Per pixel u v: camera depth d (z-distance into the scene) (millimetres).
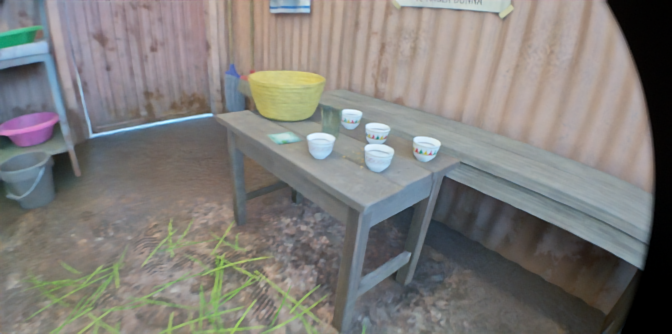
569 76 756
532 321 794
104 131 1904
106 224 1104
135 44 1838
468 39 949
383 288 905
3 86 1395
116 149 1715
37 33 1412
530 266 970
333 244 1073
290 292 877
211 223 1148
